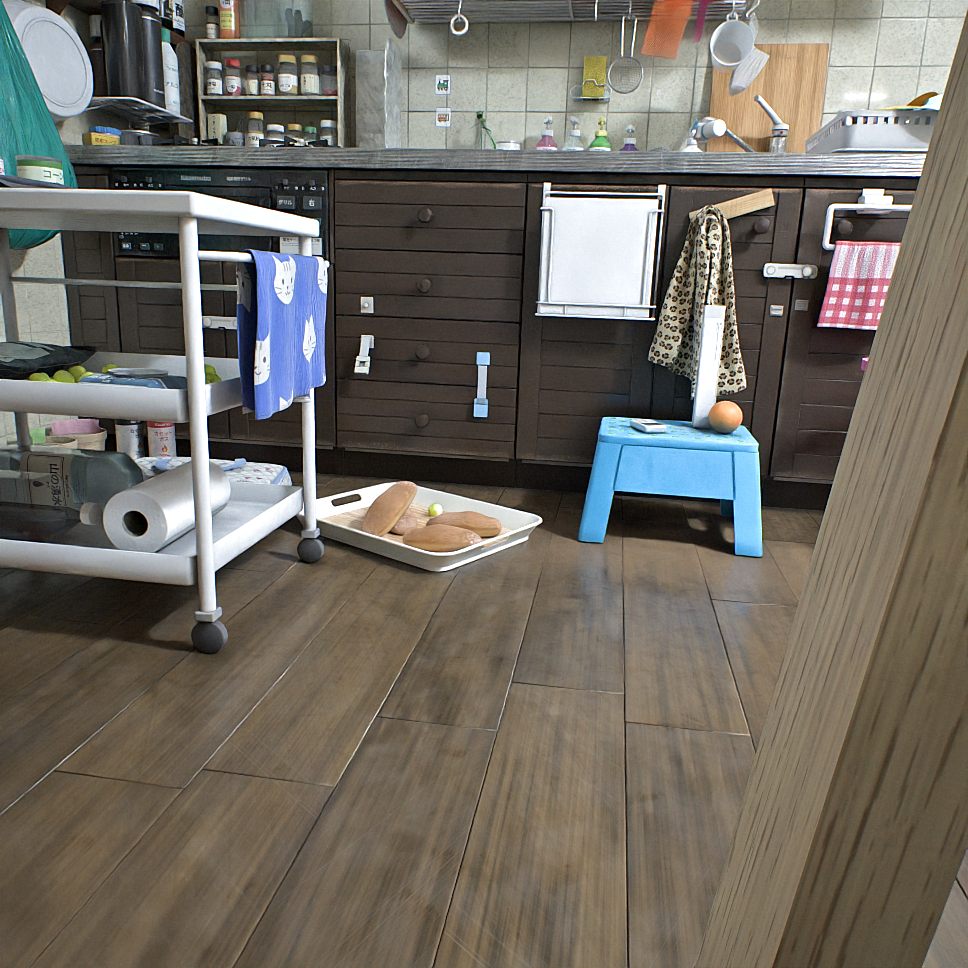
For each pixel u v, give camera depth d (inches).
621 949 25.78
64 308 84.29
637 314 73.18
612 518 74.01
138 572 44.09
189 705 39.37
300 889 27.81
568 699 41.28
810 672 5.66
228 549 47.41
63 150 68.76
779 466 76.65
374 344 80.18
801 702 5.73
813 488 78.82
